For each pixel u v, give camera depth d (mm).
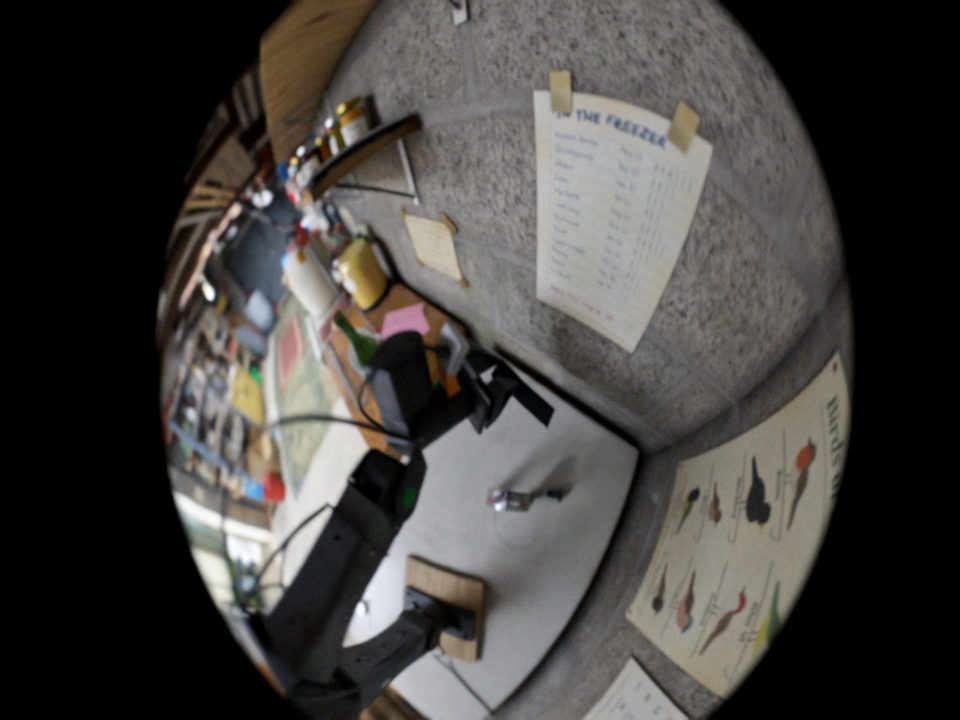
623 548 372
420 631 176
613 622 217
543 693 170
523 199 272
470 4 73
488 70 148
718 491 163
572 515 396
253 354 1801
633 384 369
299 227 462
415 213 450
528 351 559
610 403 462
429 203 396
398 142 294
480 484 450
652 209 165
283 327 2347
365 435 508
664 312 233
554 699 136
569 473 442
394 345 199
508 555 369
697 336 207
